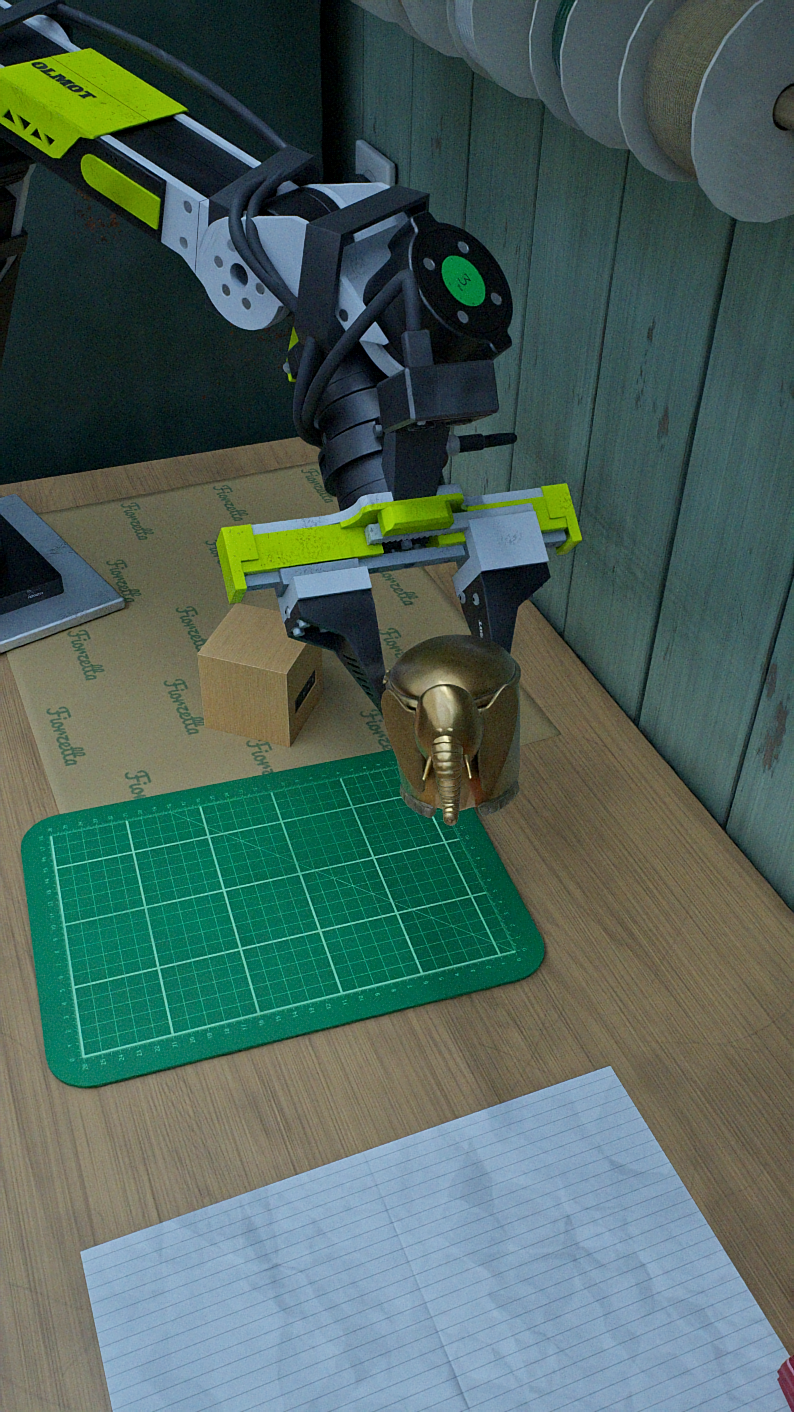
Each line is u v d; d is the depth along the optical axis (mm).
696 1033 721
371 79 1147
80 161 651
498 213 972
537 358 964
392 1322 590
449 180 1039
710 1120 677
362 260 607
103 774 880
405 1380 571
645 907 794
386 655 995
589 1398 566
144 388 1260
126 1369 572
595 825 851
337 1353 579
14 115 661
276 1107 678
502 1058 705
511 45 701
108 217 1148
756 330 710
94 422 1262
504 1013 729
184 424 1300
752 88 524
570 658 997
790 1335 591
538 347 958
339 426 624
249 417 1323
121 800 860
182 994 731
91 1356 577
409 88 1074
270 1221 627
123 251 1171
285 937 766
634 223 798
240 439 1335
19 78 655
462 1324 590
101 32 693
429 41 786
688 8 548
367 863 815
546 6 624
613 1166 654
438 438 589
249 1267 609
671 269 771
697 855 831
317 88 1149
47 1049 700
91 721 925
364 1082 691
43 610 1014
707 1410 564
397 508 603
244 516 1156
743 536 764
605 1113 678
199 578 1075
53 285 1166
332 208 634
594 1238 624
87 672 970
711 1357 581
